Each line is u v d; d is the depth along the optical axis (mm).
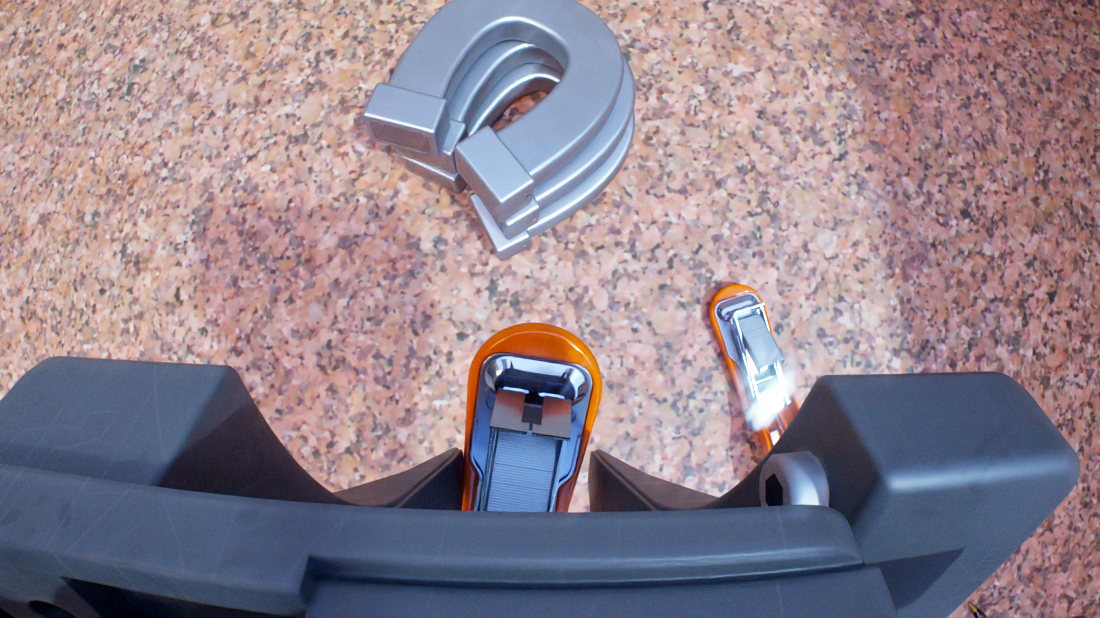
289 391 322
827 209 327
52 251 333
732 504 54
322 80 339
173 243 331
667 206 328
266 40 343
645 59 337
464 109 289
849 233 325
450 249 328
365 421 320
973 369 317
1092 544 304
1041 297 320
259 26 344
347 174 333
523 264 327
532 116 265
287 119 337
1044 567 304
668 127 333
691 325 322
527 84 321
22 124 343
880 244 325
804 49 336
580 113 268
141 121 340
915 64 335
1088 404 313
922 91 333
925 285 322
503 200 250
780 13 339
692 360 320
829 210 327
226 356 324
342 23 342
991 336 318
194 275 329
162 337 326
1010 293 321
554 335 133
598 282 325
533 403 139
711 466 315
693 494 89
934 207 326
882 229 325
